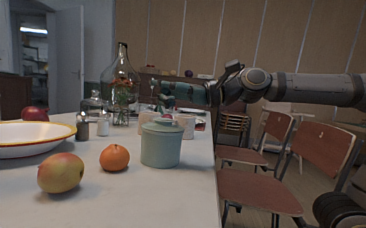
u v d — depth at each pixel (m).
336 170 0.764
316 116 3.125
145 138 0.422
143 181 0.359
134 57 3.510
